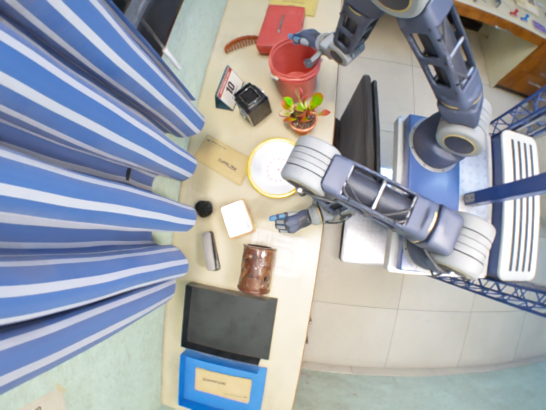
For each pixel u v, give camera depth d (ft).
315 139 1.559
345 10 1.297
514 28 3.150
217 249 3.133
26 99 0.765
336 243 5.401
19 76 0.670
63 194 0.960
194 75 3.162
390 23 5.840
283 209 3.099
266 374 2.881
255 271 2.684
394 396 3.829
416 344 4.923
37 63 0.724
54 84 0.848
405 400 3.665
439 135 1.629
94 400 1.696
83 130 1.159
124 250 1.794
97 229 1.745
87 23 0.939
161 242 2.972
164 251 2.149
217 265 3.081
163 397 2.982
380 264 4.683
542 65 3.626
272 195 2.972
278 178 3.128
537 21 2.931
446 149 1.740
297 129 2.884
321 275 5.359
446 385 4.011
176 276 2.217
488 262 2.029
